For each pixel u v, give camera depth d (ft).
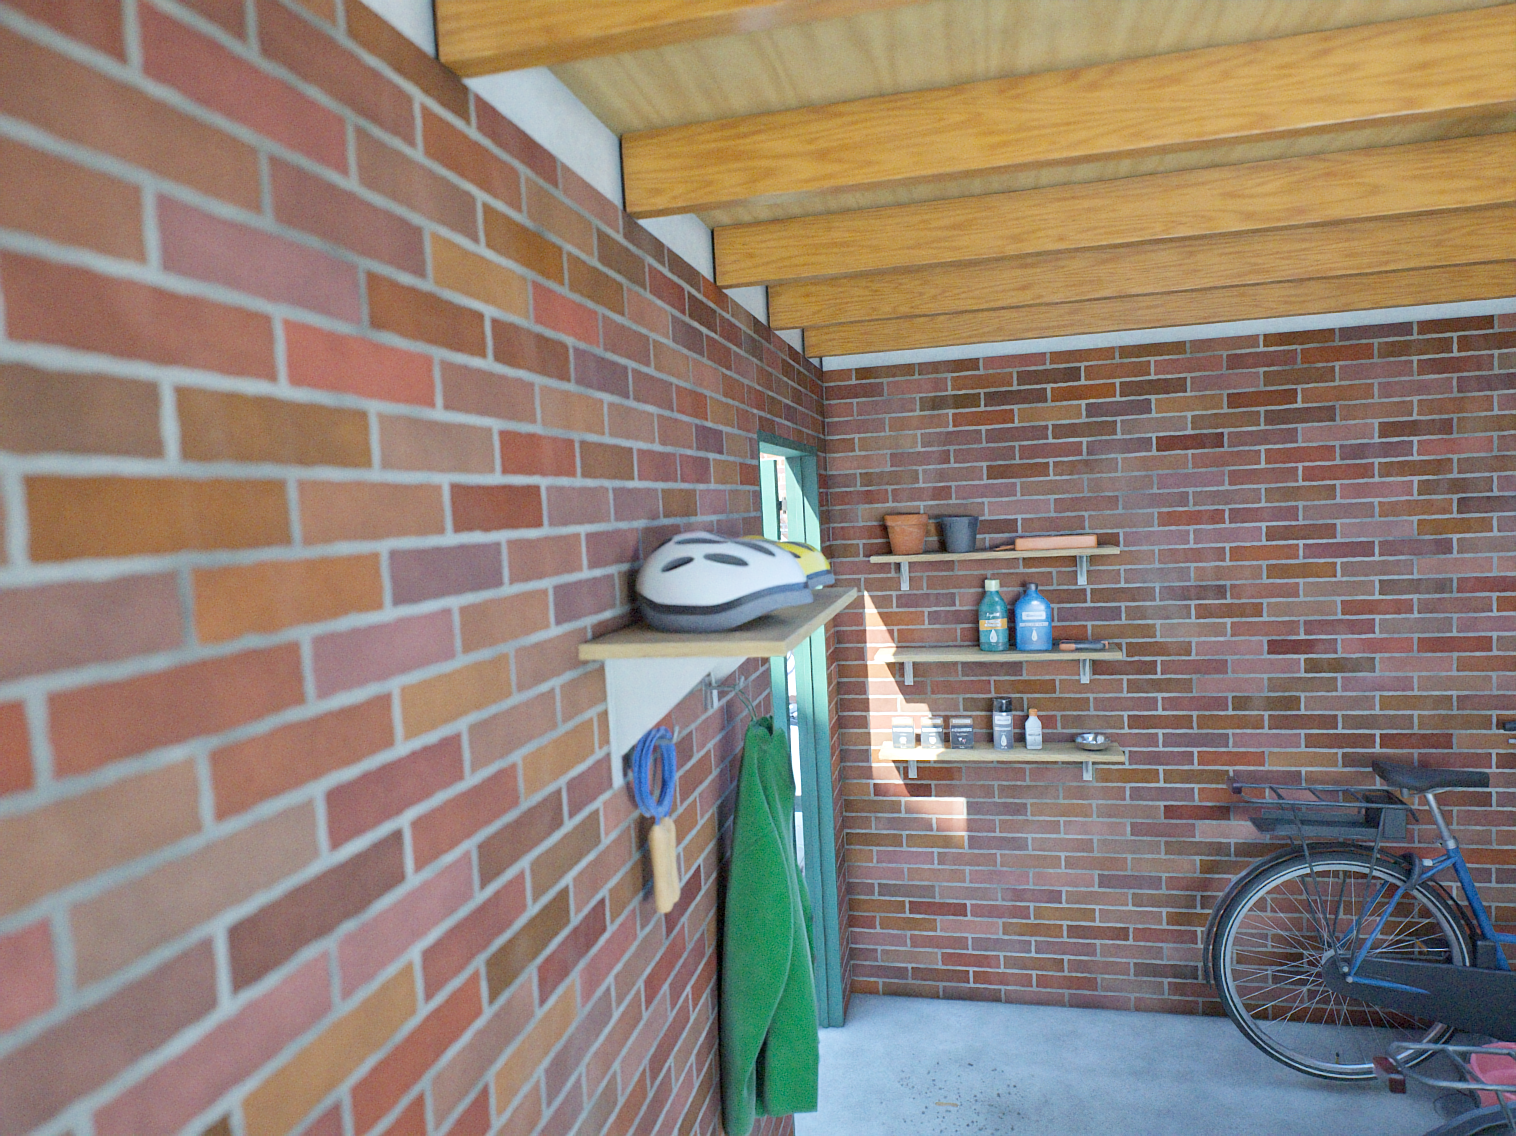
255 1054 2.235
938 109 4.488
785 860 5.810
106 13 1.942
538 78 4.005
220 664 2.173
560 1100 3.783
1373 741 10.075
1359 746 10.109
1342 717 10.122
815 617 4.650
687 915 5.443
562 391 4.034
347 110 2.691
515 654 3.547
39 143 1.792
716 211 6.180
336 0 2.660
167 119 2.082
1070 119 4.365
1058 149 4.387
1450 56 4.019
